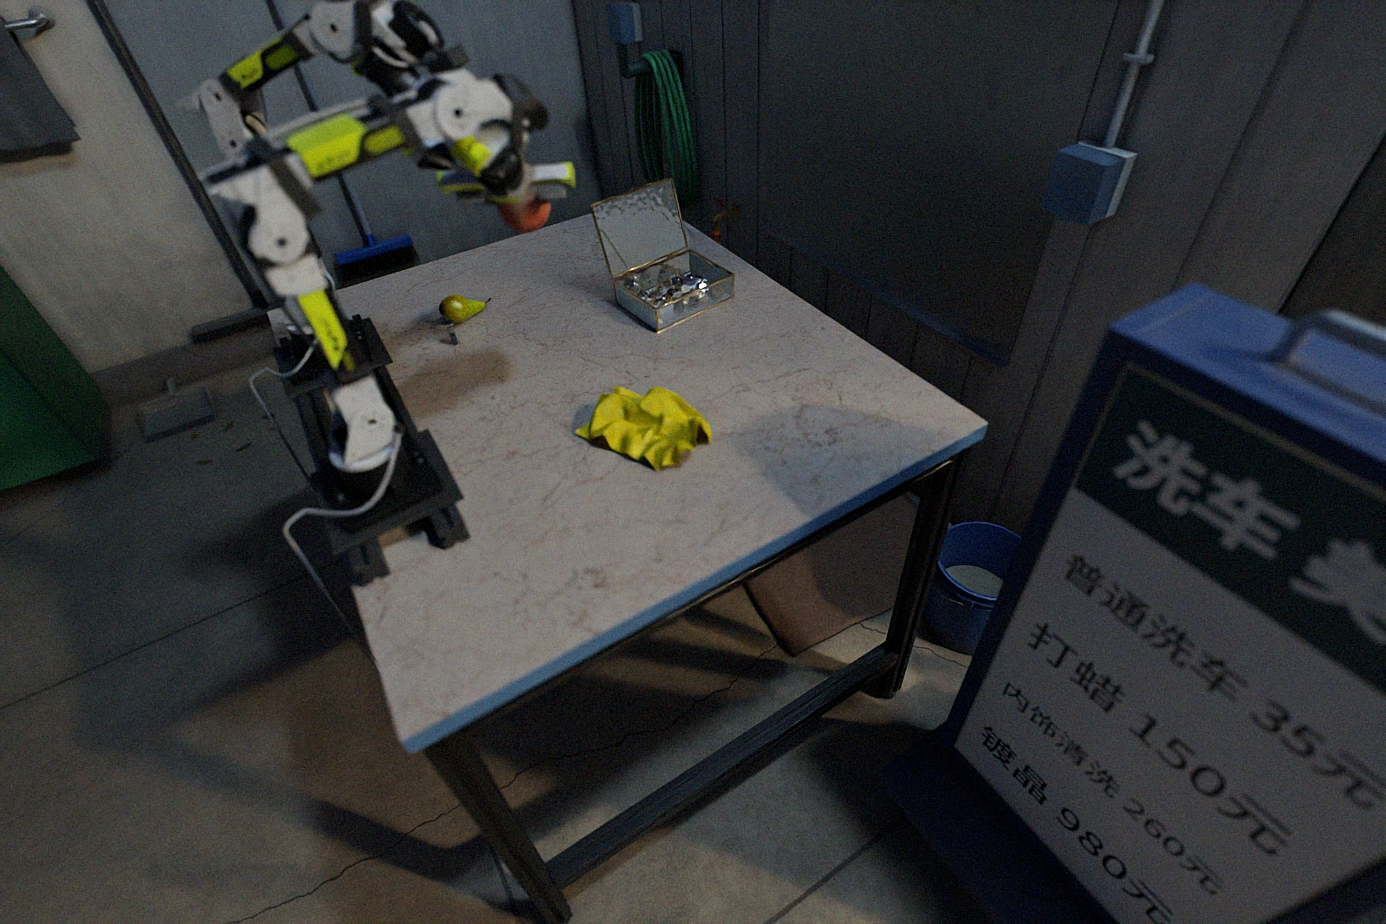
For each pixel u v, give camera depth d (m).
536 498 1.075
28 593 2.157
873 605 1.938
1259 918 0.933
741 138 2.287
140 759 1.744
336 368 0.878
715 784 1.435
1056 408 1.644
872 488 1.057
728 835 1.538
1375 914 1.349
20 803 1.680
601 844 1.334
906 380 1.236
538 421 1.211
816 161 2.013
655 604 0.921
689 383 1.266
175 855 1.573
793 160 2.100
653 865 1.503
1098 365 0.803
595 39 2.883
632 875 1.491
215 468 2.536
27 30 2.155
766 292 1.484
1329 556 0.680
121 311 2.693
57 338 2.605
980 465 1.939
